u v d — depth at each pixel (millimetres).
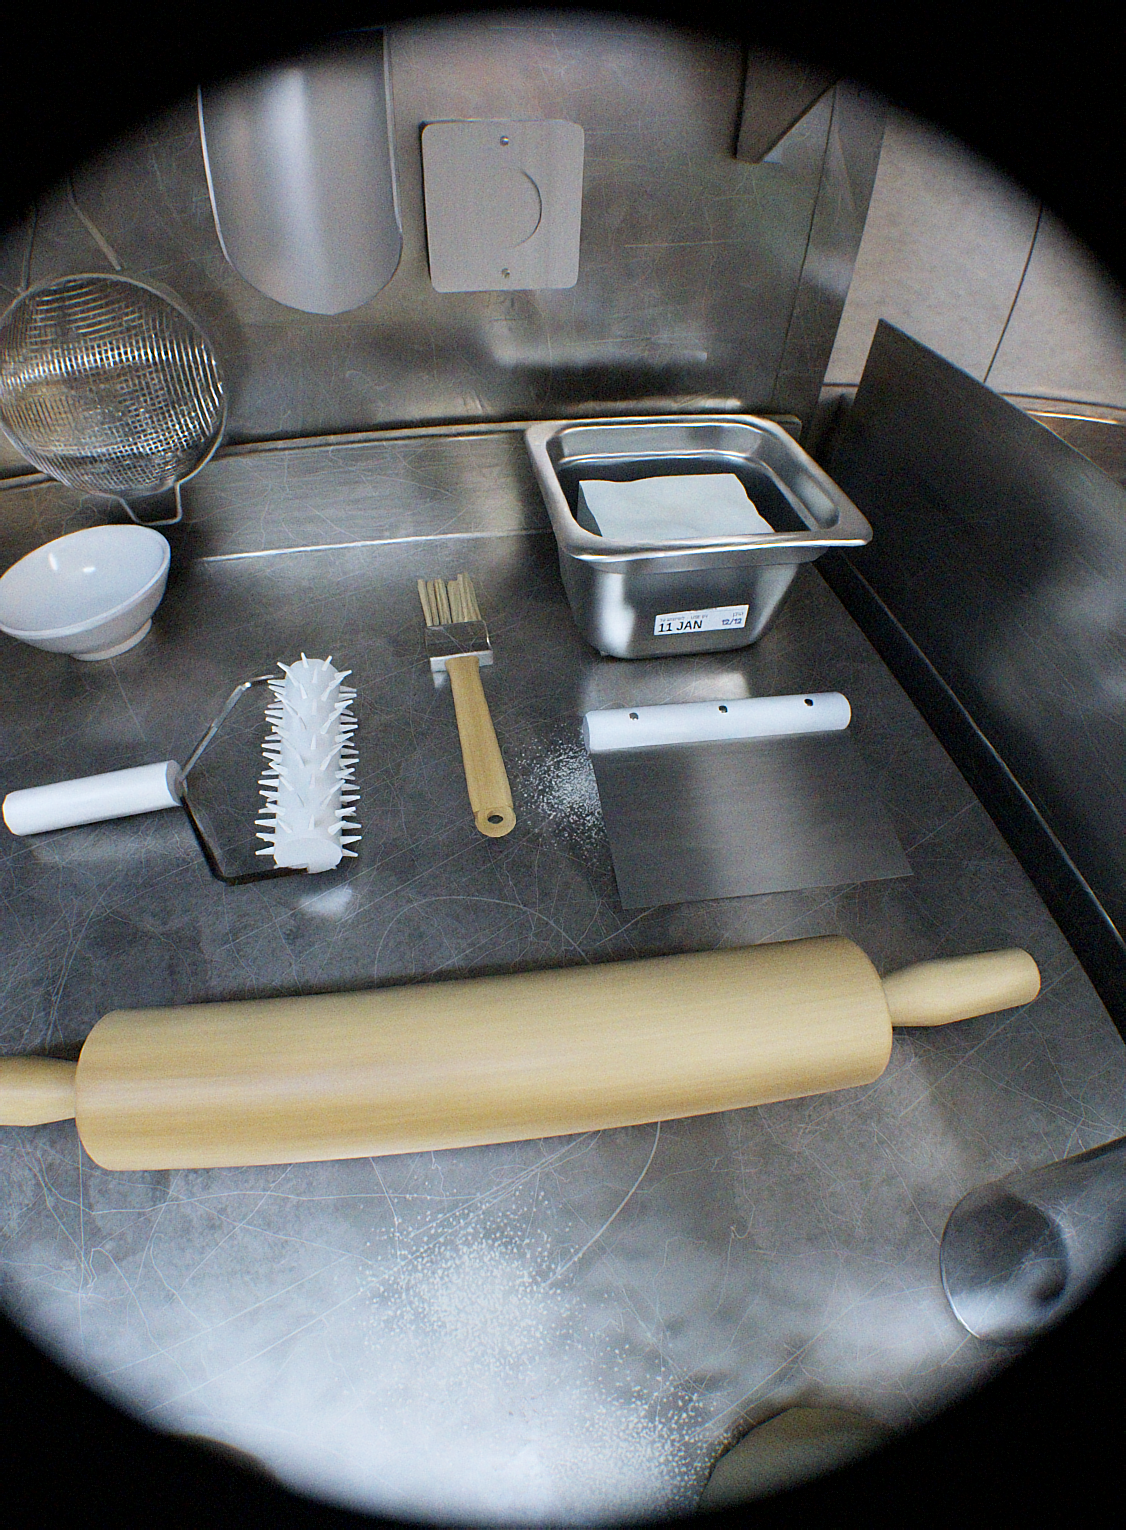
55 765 359
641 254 395
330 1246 221
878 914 308
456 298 401
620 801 339
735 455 438
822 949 241
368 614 447
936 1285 210
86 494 429
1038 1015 275
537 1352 201
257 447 437
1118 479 541
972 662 386
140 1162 205
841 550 508
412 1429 185
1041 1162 235
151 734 375
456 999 227
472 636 415
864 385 445
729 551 343
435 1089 209
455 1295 212
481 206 323
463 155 302
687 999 224
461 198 317
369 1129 207
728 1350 201
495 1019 219
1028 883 319
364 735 376
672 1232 226
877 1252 219
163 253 348
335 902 309
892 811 347
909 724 389
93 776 324
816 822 336
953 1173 235
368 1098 207
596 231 382
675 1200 233
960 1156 239
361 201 314
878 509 455
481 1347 201
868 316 441
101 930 296
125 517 448
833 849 327
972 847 333
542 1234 225
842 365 468
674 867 320
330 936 298
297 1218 226
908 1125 248
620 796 341
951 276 421
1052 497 310
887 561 454
